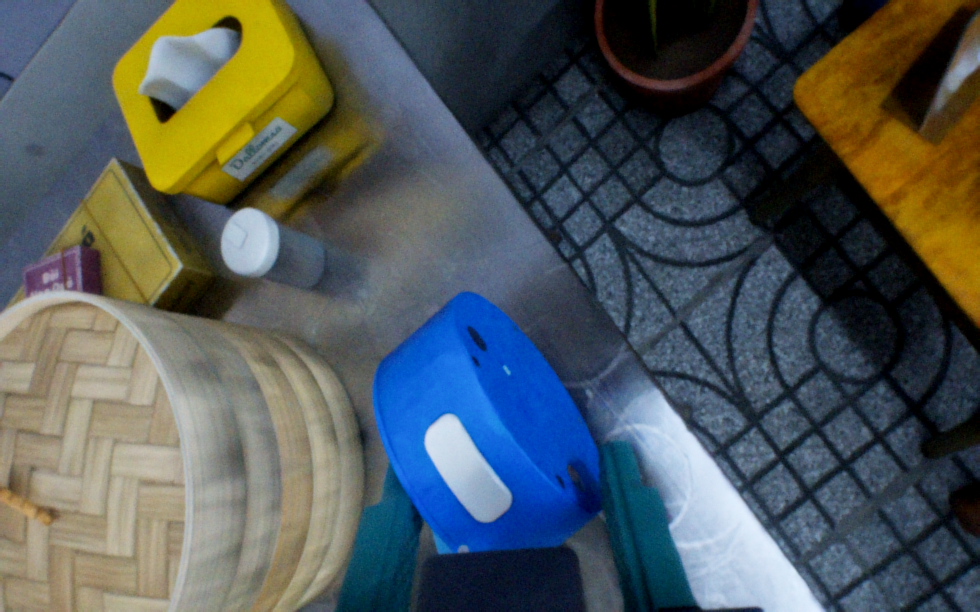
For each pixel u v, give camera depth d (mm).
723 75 1036
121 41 668
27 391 338
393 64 483
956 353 962
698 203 1112
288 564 382
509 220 440
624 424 401
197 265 503
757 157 1086
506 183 444
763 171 1080
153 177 461
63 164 734
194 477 300
